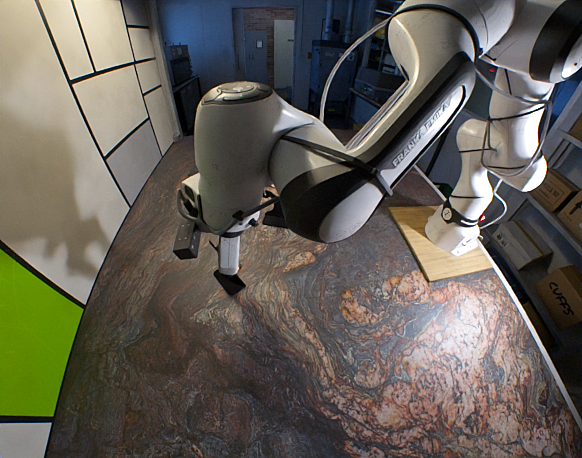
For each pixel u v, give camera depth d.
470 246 0.595
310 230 0.196
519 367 0.337
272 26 4.486
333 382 0.371
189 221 0.307
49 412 0.237
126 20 0.490
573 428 0.206
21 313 0.245
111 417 0.279
